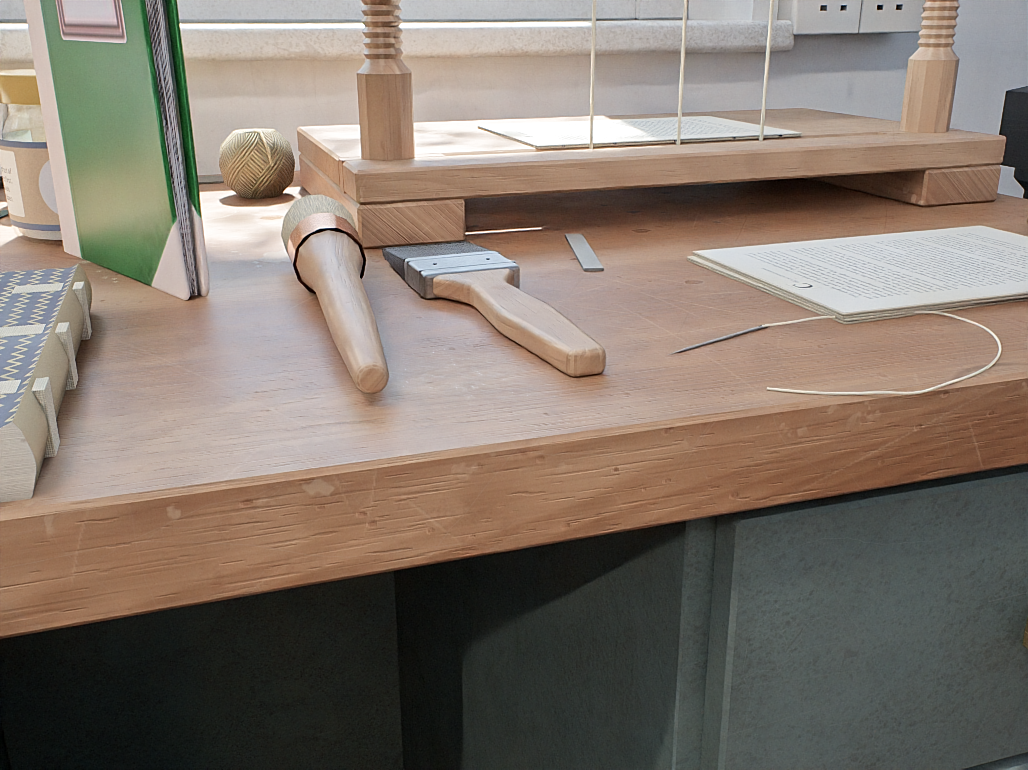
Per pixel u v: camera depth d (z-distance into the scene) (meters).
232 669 1.036
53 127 0.562
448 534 0.334
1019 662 0.468
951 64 0.729
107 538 0.298
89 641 0.977
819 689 0.433
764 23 0.985
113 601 0.305
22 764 0.996
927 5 0.726
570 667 0.560
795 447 0.369
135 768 1.037
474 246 0.557
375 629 1.075
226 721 1.053
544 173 0.622
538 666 0.616
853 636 0.429
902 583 0.428
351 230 0.501
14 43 0.790
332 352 0.420
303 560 0.321
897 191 0.741
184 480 0.306
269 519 0.313
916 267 0.534
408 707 1.067
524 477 0.337
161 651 1.004
